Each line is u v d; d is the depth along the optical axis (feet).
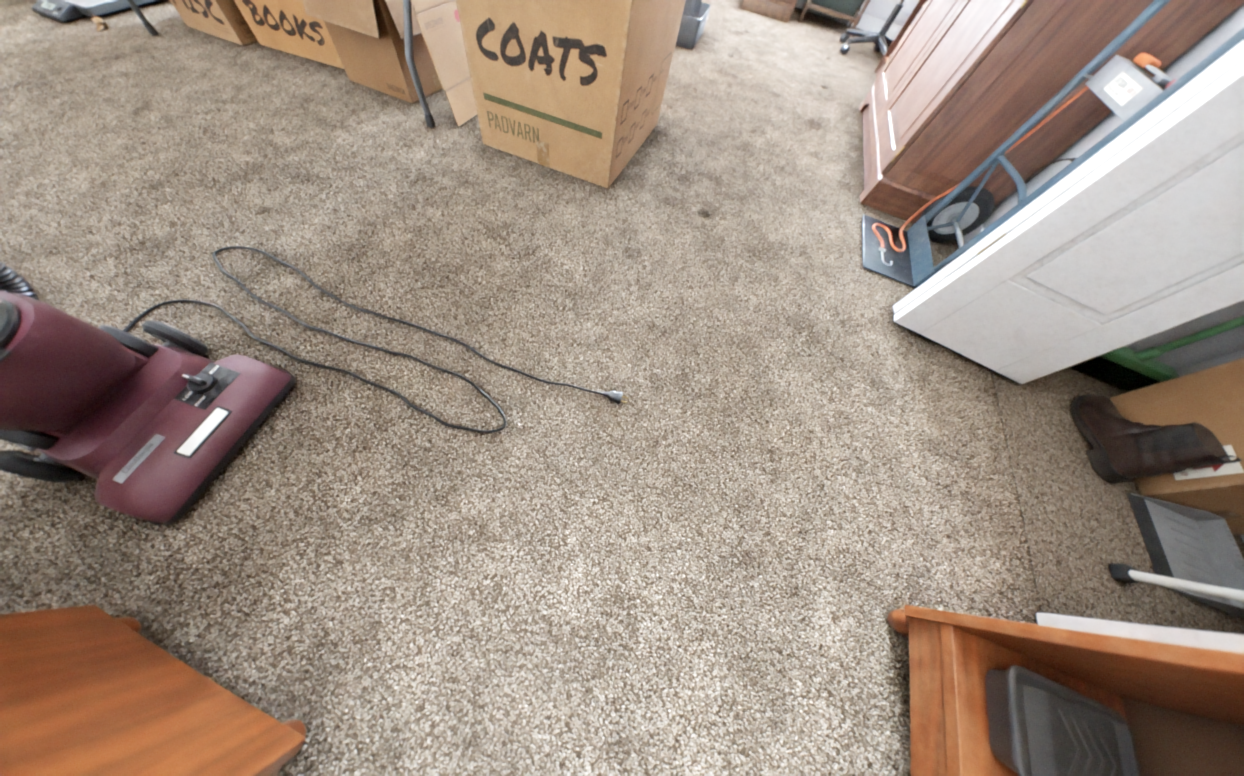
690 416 2.505
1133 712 1.490
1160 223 1.861
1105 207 1.933
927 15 4.389
